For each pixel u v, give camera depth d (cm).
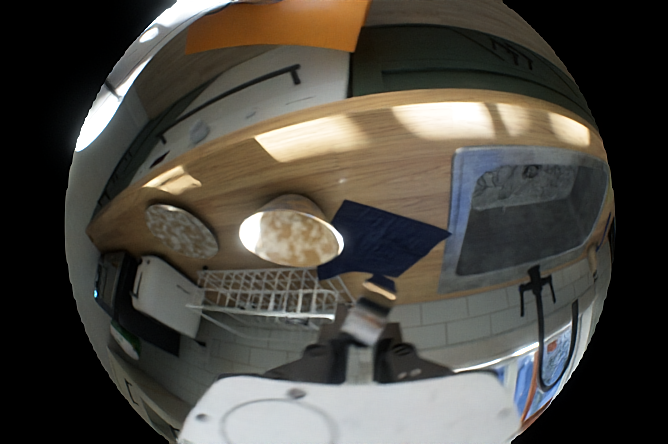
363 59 44.3
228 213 42.8
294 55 62.0
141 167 49.3
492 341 58.8
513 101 22.4
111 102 6.9
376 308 8.4
